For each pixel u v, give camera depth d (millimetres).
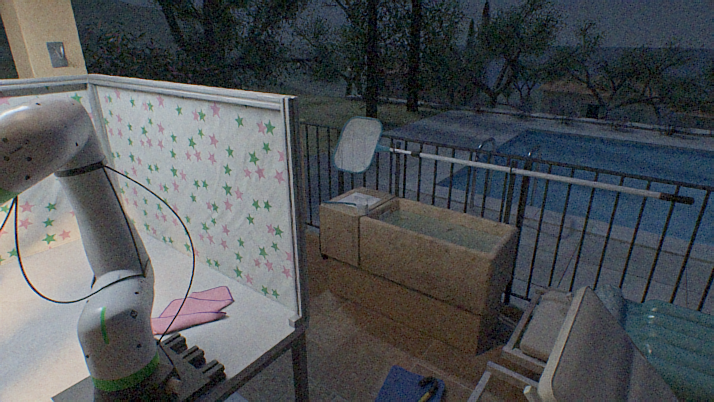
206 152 1310
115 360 832
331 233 2535
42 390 994
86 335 803
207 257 1517
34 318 1249
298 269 1156
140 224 1794
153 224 1713
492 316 2310
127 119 1569
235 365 1072
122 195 1817
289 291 1267
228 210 1335
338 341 2313
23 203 1555
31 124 660
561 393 984
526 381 1661
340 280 2663
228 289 1392
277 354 1177
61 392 932
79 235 1742
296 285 1192
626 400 1145
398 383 1987
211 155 1298
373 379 2056
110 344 816
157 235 1722
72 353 1111
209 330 1200
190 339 1164
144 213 1734
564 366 1053
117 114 1607
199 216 1461
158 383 872
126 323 826
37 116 672
